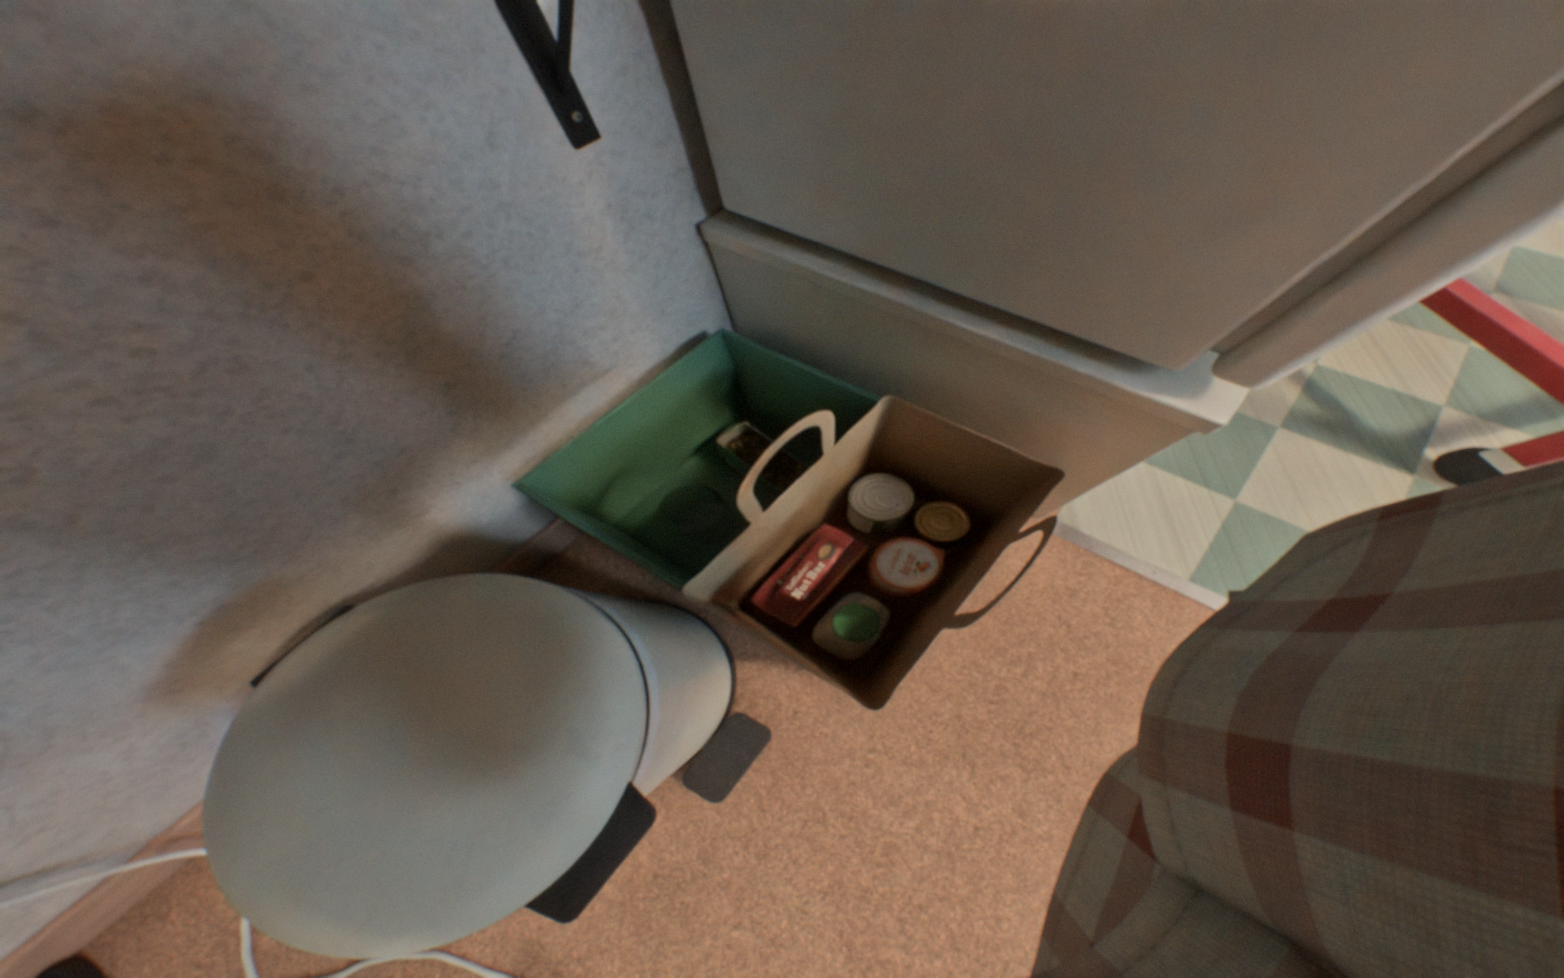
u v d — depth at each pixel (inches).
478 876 10.40
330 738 11.23
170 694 16.19
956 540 23.87
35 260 8.78
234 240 10.46
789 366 23.40
